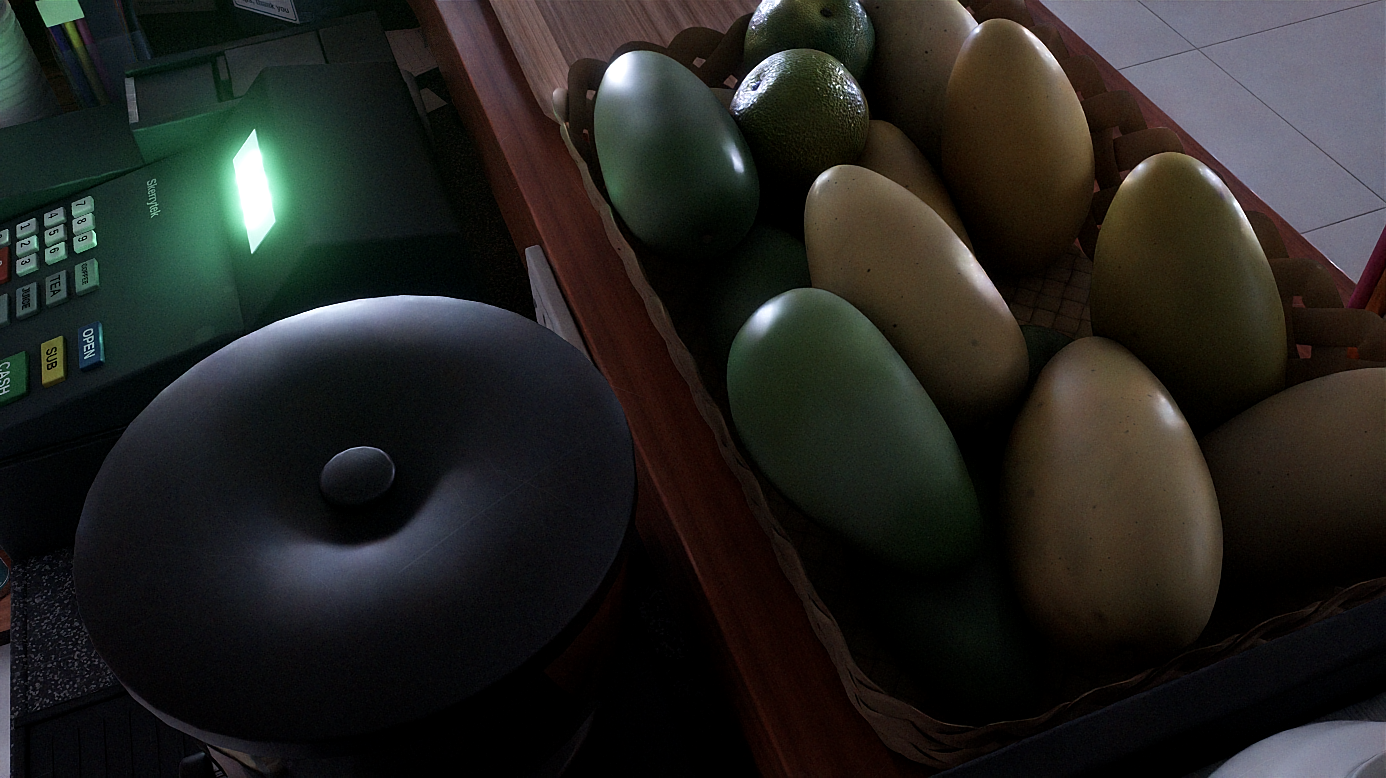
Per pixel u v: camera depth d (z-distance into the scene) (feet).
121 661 1.134
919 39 1.940
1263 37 8.987
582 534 1.205
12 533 2.665
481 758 1.277
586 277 2.008
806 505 1.333
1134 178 1.442
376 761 1.198
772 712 1.471
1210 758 0.922
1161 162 1.425
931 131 1.959
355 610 1.153
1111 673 1.472
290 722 1.085
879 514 1.275
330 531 1.238
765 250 1.717
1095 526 1.235
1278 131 8.216
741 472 1.427
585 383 1.343
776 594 1.584
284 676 1.109
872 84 2.011
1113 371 1.390
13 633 2.615
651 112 1.684
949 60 1.931
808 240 1.586
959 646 1.317
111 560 1.203
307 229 2.493
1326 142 8.119
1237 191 2.103
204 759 1.521
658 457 1.745
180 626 1.148
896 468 1.270
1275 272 1.641
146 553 1.206
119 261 2.759
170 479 1.269
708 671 1.745
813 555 1.601
